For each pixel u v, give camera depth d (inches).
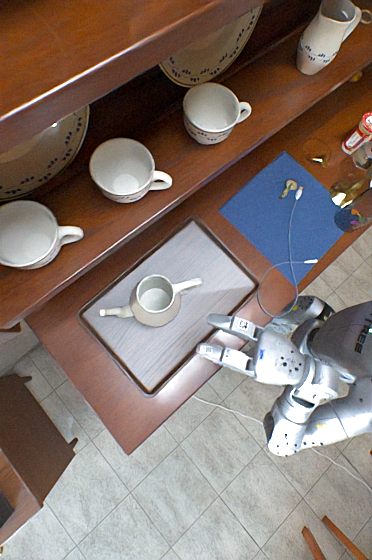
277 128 20.01
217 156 18.74
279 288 31.64
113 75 7.12
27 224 15.70
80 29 6.86
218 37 18.70
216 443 59.73
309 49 19.27
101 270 30.02
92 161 15.28
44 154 15.95
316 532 57.90
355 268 72.37
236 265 31.35
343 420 21.73
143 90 19.31
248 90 20.24
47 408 57.92
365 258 73.32
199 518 56.31
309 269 32.50
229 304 30.31
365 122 32.77
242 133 19.36
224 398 61.93
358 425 21.46
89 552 53.21
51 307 28.64
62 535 53.37
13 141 6.68
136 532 54.69
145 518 55.37
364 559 48.57
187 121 16.81
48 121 6.90
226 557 55.30
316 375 19.14
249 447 60.22
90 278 29.71
